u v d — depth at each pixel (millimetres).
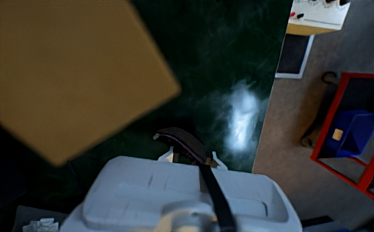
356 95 1152
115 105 66
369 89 1158
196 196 138
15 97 58
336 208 2045
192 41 201
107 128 69
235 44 214
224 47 212
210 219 114
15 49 53
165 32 191
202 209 111
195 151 198
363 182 961
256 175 173
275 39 224
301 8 556
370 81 1131
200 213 112
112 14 55
